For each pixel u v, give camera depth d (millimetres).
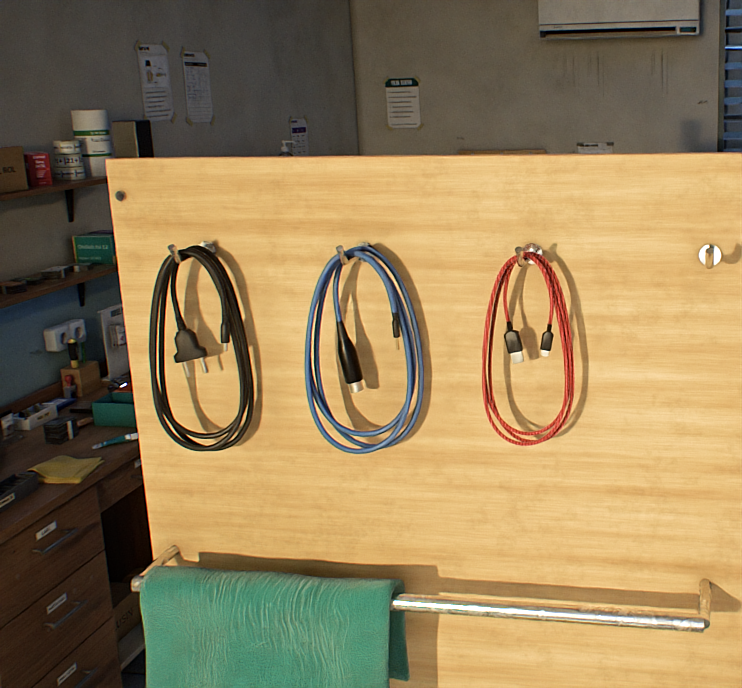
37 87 3200
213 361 1090
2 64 3042
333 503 1104
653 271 984
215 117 4334
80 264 3240
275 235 1044
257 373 1084
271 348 1074
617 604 1072
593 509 1052
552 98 5808
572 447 1041
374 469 1086
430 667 1130
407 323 1012
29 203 3171
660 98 5703
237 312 1046
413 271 1027
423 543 1096
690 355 997
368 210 1021
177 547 1151
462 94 5893
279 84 4960
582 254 993
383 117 6006
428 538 1094
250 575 1049
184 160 1043
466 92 5886
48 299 3269
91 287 3493
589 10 5456
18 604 2383
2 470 2675
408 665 1074
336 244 1035
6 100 3062
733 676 1068
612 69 5712
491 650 1112
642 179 966
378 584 1020
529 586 1086
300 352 1070
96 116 3274
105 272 3248
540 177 982
